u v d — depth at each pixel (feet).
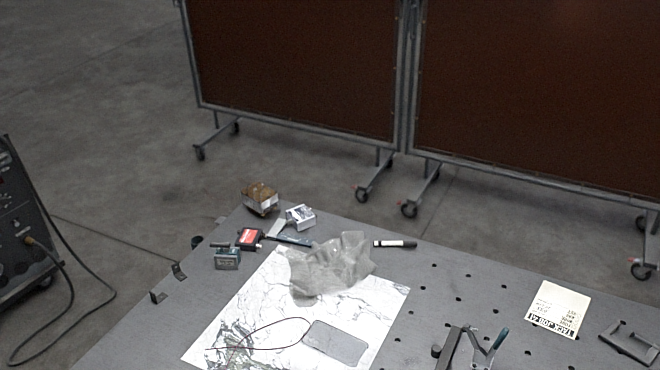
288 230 5.761
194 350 4.510
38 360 7.912
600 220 10.153
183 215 10.646
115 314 8.595
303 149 12.563
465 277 5.118
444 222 10.237
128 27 20.055
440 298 4.911
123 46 18.440
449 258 5.337
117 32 19.633
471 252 9.536
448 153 10.058
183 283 5.161
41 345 8.134
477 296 4.918
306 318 4.757
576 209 10.445
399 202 10.283
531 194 10.882
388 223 10.261
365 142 10.776
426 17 8.881
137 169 12.065
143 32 19.552
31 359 7.930
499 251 9.537
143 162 12.299
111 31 19.742
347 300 4.916
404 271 5.207
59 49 18.381
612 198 9.030
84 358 4.483
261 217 5.958
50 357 7.949
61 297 8.932
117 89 15.586
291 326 4.689
